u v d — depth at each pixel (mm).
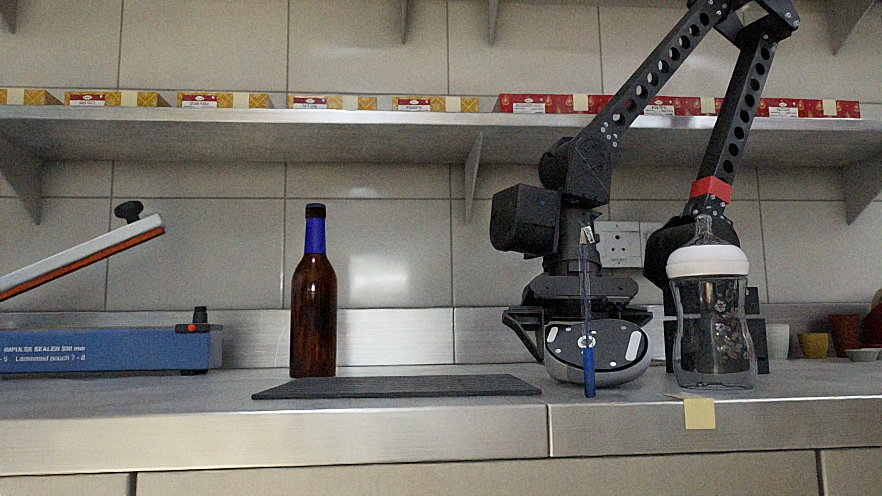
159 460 453
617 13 1252
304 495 478
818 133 1033
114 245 952
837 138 1062
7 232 1090
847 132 1030
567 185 686
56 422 451
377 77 1189
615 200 1197
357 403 506
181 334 917
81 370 894
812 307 1188
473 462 493
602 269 1176
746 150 1125
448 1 1223
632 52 1243
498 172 1184
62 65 1139
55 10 1152
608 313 716
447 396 551
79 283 1089
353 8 1204
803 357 1175
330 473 482
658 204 1204
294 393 554
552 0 1249
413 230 1154
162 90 1149
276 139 1020
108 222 1108
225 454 458
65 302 1083
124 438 453
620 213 1195
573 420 484
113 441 452
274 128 966
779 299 1199
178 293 1102
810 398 504
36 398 592
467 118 967
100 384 761
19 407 515
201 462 456
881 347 1110
